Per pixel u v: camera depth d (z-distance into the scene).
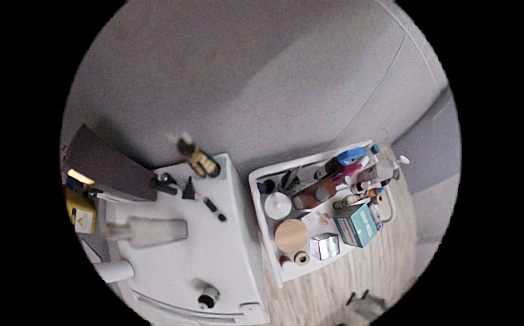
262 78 0.204
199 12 0.079
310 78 0.220
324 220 0.407
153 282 0.142
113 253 0.137
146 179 0.243
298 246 0.282
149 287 0.126
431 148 0.567
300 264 0.315
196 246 0.223
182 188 0.266
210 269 0.199
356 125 0.465
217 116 0.260
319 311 0.476
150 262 0.176
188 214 0.259
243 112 0.270
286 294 0.639
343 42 0.143
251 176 0.375
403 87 0.250
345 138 0.571
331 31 0.126
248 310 0.140
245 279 0.192
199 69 0.156
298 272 0.317
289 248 0.281
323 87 0.247
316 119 0.361
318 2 0.081
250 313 0.134
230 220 0.259
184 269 0.189
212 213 0.264
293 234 0.299
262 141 0.404
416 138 0.817
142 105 0.163
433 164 0.538
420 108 0.465
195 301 0.142
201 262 0.205
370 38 0.120
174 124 0.237
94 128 0.119
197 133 0.288
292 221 0.317
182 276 0.177
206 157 0.238
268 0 0.083
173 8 0.058
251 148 0.427
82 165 0.058
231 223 0.256
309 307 0.528
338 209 0.424
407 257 0.500
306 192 0.312
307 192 0.308
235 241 0.236
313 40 0.145
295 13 0.102
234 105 0.246
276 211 0.351
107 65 0.060
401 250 0.608
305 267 0.325
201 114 0.240
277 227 0.311
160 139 0.260
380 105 0.351
